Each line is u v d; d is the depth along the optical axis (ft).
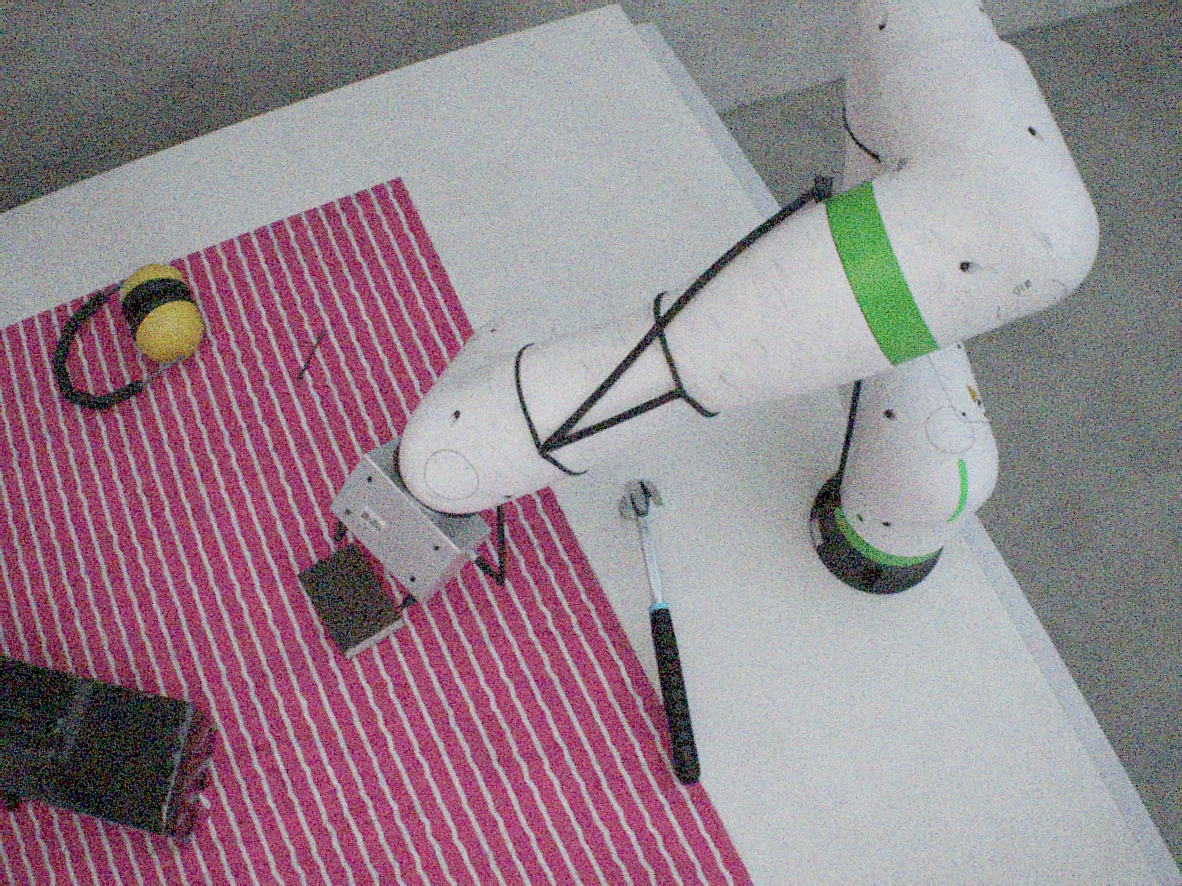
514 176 4.764
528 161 4.804
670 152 4.874
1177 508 6.853
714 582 4.038
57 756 3.269
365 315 4.421
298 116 4.848
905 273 2.303
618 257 4.615
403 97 4.925
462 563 3.672
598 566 4.038
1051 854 3.663
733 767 3.753
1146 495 6.880
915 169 2.347
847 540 3.912
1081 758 3.820
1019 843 3.677
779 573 4.068
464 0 6.005
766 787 3.728
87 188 4.624
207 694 3.735
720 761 3.760
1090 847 3.678
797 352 2.442
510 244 4.610
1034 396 7.141
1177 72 8.636
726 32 7.209
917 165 2.348
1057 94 8.368
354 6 5.695
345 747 3.695
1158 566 6.668
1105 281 7.596
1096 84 8.464
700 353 2.531
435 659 3.850
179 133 5.897
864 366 2.460
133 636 3.802
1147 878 3.632
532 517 4.100
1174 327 7.472
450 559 3.491
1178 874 3.650
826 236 2.382
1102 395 7.182
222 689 3.747
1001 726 3.860
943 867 3.633
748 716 3.833
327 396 4.258
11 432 4.104
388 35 5.988
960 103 2.313
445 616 3.919
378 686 3.795
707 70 7.485
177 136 5.909
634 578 4.027
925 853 3.652
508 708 3.793
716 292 2.512
